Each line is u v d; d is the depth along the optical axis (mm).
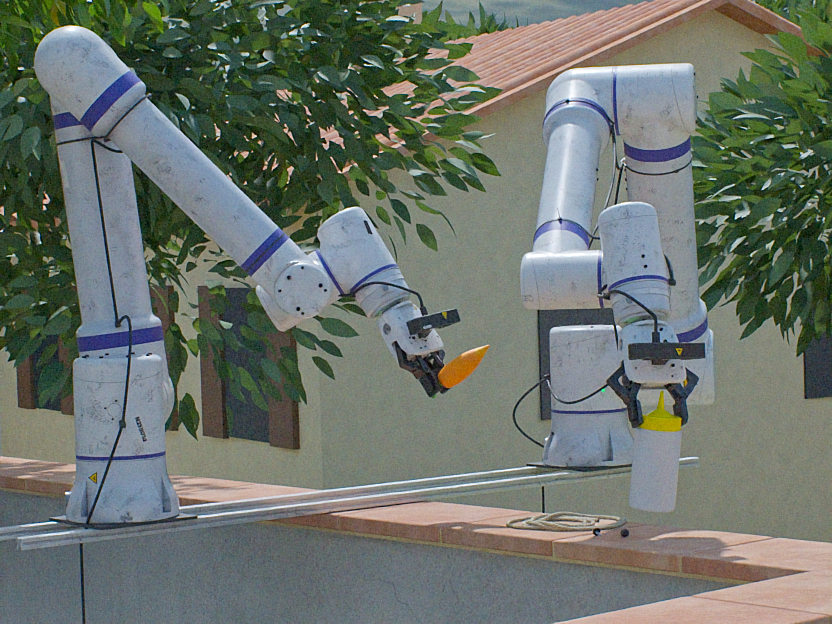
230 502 3899
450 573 3640
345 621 3862
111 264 3784
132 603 4387
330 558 3887
